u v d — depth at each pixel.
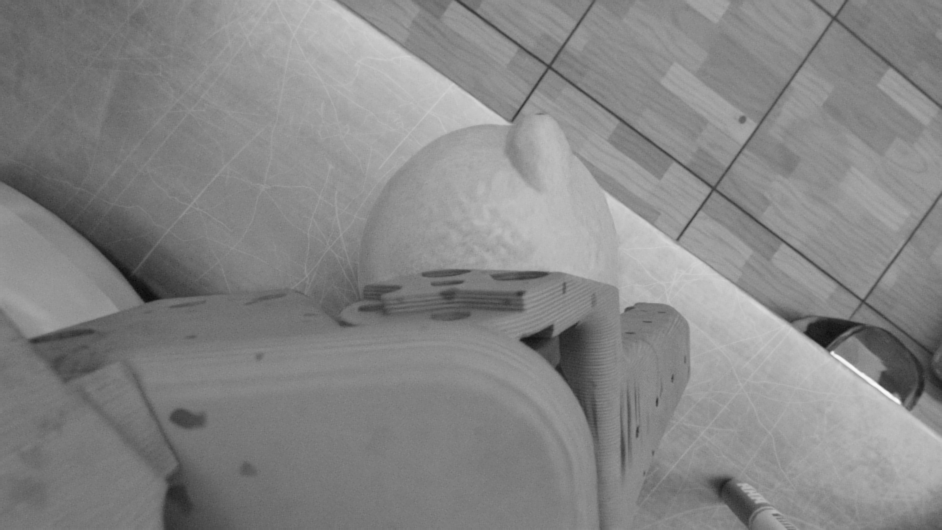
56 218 0.128
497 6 0.996
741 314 0.151
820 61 1.026
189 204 0.143
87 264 0.119
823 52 1.024
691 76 1.022
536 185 0.082
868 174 1.055
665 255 0.149
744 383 0.154
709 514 0.158
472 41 1.002
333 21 0.139
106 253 0.144
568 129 1.027
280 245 0.145
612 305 0.053
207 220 0.144
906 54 1.029
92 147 0.140
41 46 0.137
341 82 0.140
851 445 0.157
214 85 0.140
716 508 0.158
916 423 0.157
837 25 1.018
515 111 1.020
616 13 1.004
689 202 1.051
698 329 0.151
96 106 0.139
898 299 1.088
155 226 0.143
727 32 1.014
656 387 0.070
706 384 0.153
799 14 1.014
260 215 0.144
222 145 0.141
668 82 1.022
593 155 1.034
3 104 0.138
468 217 0.082
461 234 0.082
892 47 1.027
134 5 0.136
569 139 1.029
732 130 1.036
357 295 0.147
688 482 0.157
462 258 0.083
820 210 1.061
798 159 1.047
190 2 0.137
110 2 0.136
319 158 0.143
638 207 1.049
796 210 1.059
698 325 0.151
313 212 0.144
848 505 0.160
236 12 0.138
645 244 0.148
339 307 0.148
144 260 0.144
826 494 0.159
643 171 1.041
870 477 0.159
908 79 1.036
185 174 0.142
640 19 1.006
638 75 1.019
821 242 1.068
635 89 1.022
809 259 1.073
